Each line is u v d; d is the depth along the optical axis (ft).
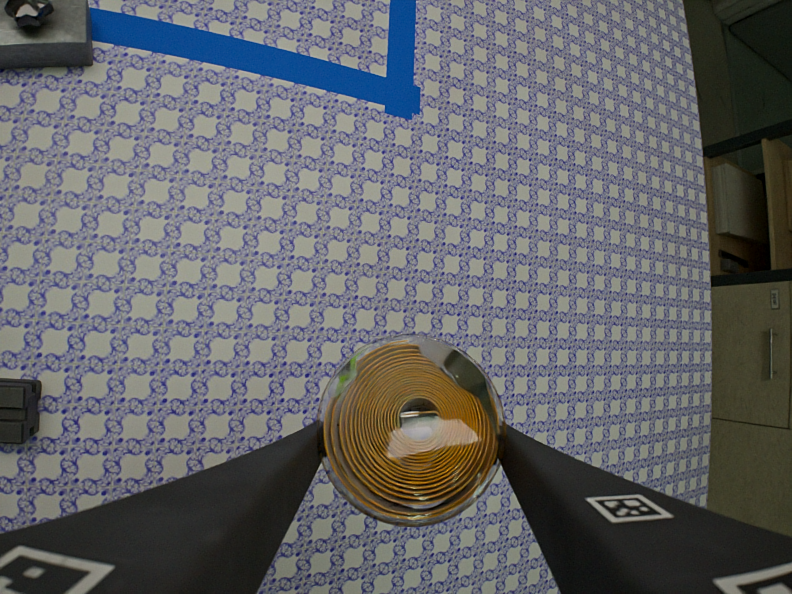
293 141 1.349
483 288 1.595
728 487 4.770
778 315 4.556
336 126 1.412
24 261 1.031
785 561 0.179
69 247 1.078
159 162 1.187
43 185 1.061
